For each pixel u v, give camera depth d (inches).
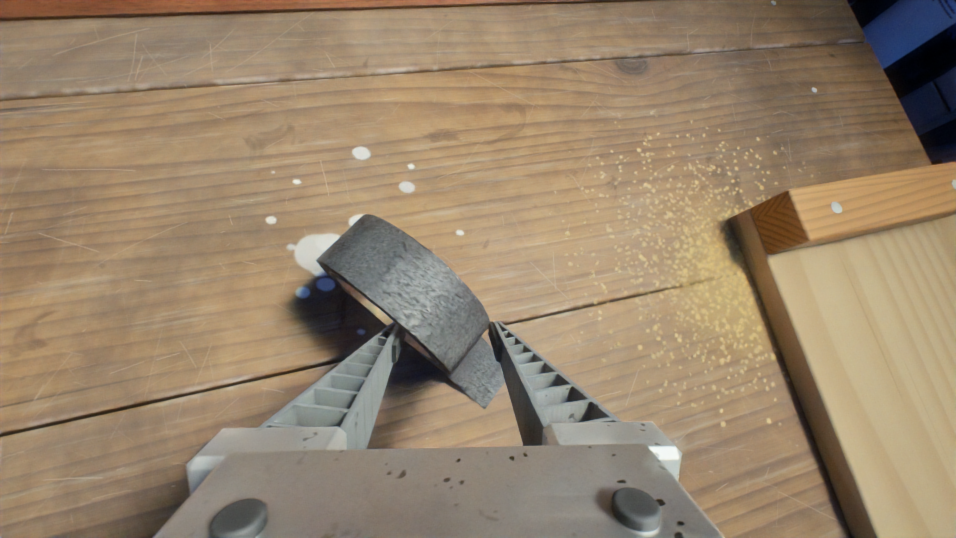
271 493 2.07
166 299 8.24
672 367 9.84
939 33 15.90
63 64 9.07
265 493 2.07
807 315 10.07
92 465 7.34
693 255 10.76
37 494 7.10
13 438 7.24
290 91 9.89
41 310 7.81
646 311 10.07
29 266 7.96
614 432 3.15
